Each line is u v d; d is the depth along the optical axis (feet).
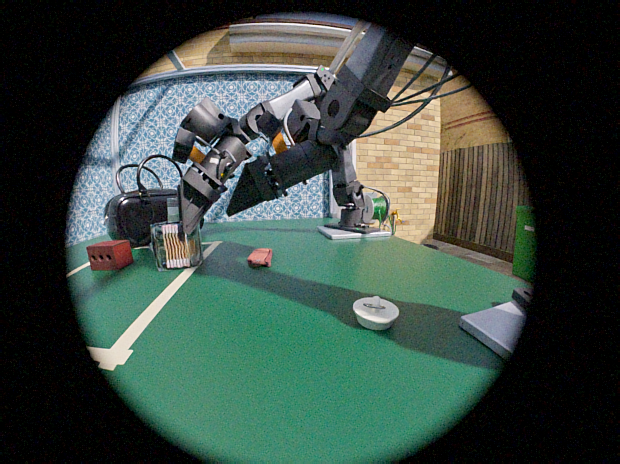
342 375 0.463
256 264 1.208
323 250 1.540
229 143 1.244
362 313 0.636
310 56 6.856
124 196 1.635
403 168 8.496
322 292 0.880
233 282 1.008
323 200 3.681
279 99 1.368
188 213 1.136
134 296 0.858
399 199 8.813
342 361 0.506
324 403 0.394
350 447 0.303
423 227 9.354
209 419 0.354
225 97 3.013
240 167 3.321
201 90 2.922
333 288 0.915
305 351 0.546
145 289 0.931
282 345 0.571
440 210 13.148
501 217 8.981
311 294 0.865
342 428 0.339
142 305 0.783
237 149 1.273
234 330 0.640
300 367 0.492
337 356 0.524
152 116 2.884
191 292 0.905
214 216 3.442
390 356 0.511
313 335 0.610
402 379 0.437
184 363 0.497
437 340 0.552
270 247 1.675
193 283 1.003
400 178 8.588
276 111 1.374
